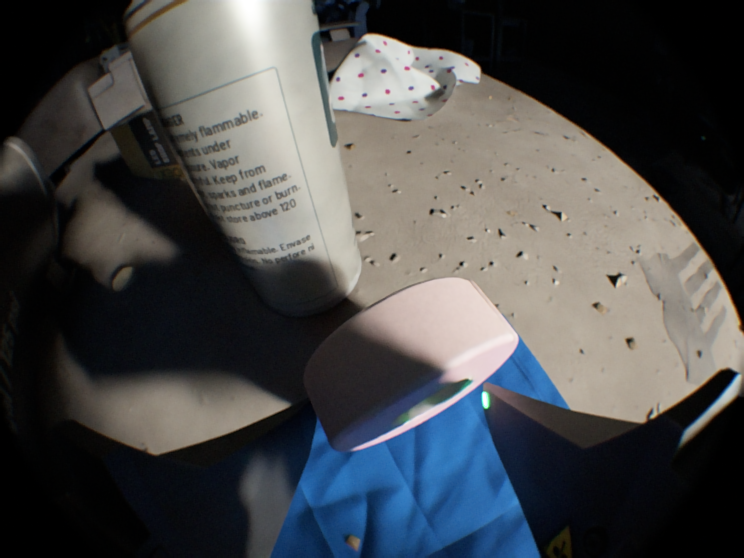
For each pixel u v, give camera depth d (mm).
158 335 156
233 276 178
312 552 85
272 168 87
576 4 2643
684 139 2357
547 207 190
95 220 266
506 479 97
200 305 167
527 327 138
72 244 247
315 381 78
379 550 85
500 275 159
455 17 3120
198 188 91
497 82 374
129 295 180
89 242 238
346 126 289
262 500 60
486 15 2667
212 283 177
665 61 1736
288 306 147
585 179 209
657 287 138
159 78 54
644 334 122
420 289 76
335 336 75
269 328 153
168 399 131
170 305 169
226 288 173
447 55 355
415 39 3657
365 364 68
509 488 94
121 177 328
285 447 76
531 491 54
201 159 78
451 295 77
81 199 330
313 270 130
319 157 97
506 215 187
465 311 73
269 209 98
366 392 65
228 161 79
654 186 1363
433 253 173
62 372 140
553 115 295
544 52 3866
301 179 96
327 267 134
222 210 97
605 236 169
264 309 161
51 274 167
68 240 257
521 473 61
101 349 152
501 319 82
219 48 52
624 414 100
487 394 89
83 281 199
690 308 122
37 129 425
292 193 97
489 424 86
